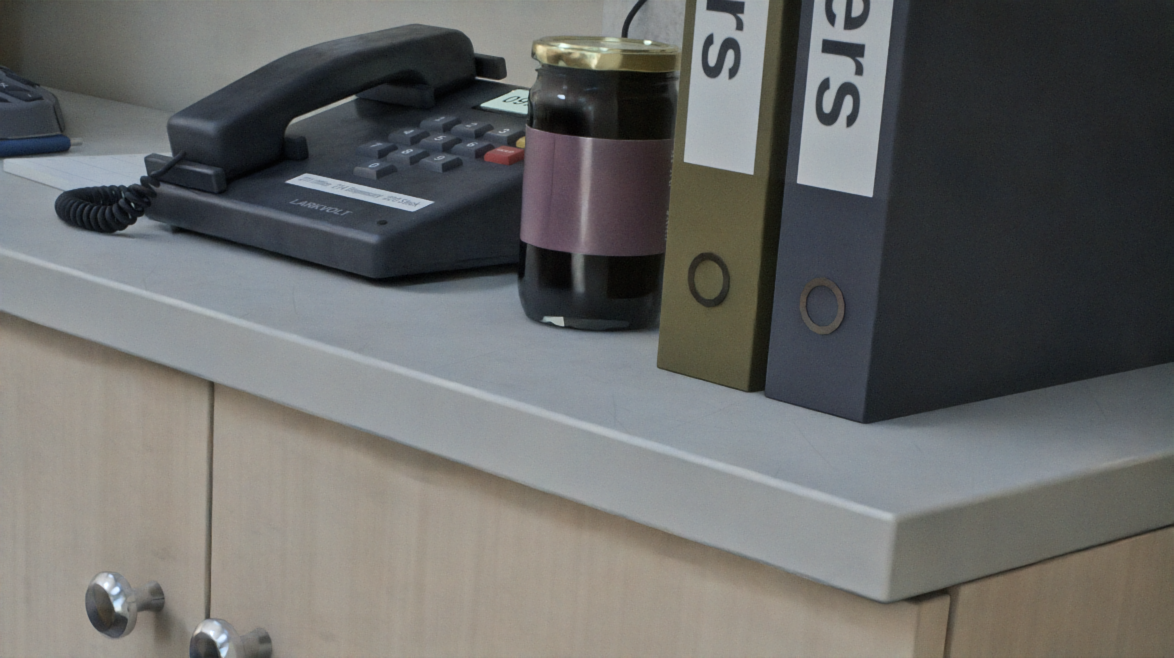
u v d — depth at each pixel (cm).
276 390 100.5
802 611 84.4
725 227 92.7
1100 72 94.0
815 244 89.7
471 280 113.0
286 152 120.7
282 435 104.5
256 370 101.3
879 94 86.1
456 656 98.7
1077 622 87.6
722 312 93.7
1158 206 99.8
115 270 110.5
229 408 106.9
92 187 124.8
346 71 121.6
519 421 90.0
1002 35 88.8
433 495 97.8
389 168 116.5
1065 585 86.3
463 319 104.2
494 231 113.4
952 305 91.5
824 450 85.6
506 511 94.8
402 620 100.9
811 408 91.4
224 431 107.5
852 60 86.7
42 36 178.4
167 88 168.3
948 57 86.9
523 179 103.4
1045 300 95.9
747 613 86.4
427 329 101.7
